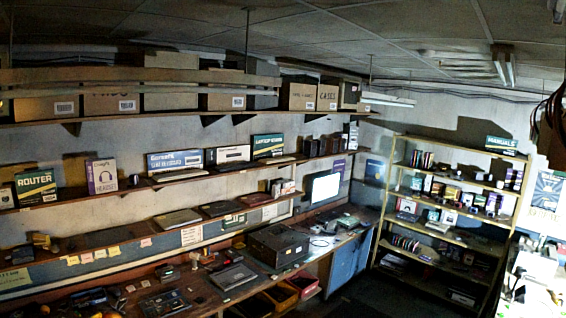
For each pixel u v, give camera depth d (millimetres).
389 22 1151
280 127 2897
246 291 2090
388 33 1349
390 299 3020
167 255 2283
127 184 1822
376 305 2930
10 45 600
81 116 1435
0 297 1370
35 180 1327
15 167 1398
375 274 3542
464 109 2787
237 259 2501
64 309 1600
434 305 2842
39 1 802
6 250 1395
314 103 2652
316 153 3090
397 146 3496
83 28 1314
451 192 2826
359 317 2746
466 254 2820
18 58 1279
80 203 1742
